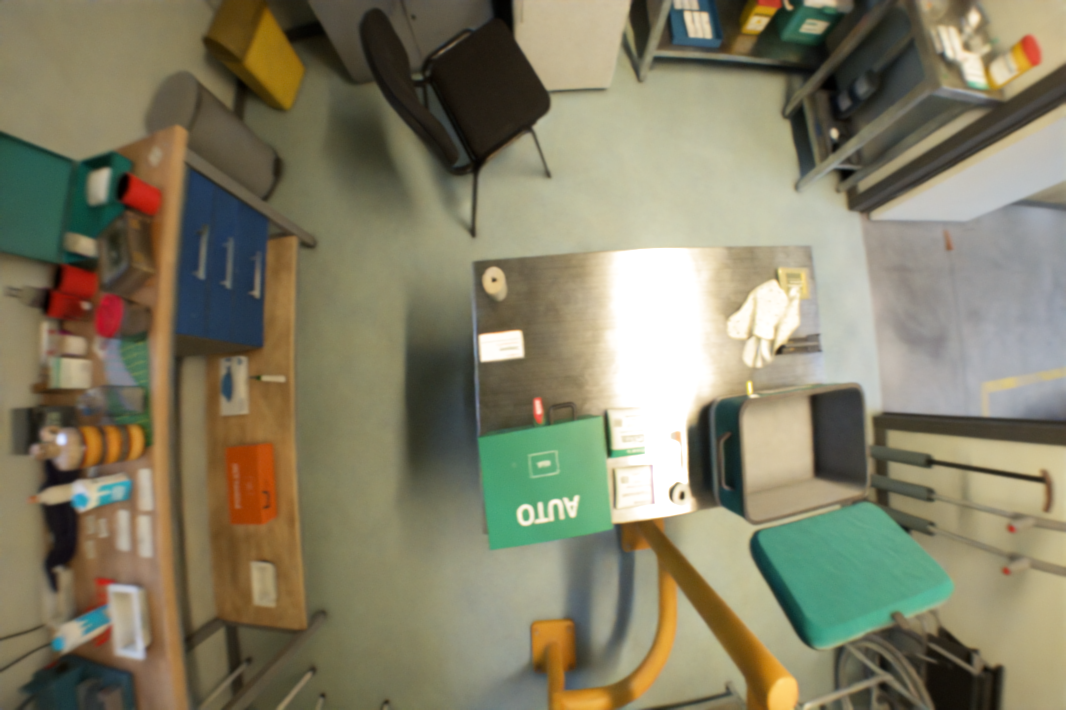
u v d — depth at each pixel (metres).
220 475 1.506
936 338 1.664
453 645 1.605
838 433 0.779
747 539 1.614
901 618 0.455
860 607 0.488
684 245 1.727
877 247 1.710
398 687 1.590
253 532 1.483
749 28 1.562
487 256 1.739
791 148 1.760
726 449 0.765
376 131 1.804
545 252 1.735
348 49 1.571
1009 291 1.673
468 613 1.616
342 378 1.709
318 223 1.772
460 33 1.342
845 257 1.709
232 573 1.470
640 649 1.587
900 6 1.238
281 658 1.256
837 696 1.142
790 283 0.884
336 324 1.729
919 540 1.343
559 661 1.432
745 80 1.794
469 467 1.668
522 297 0.909
